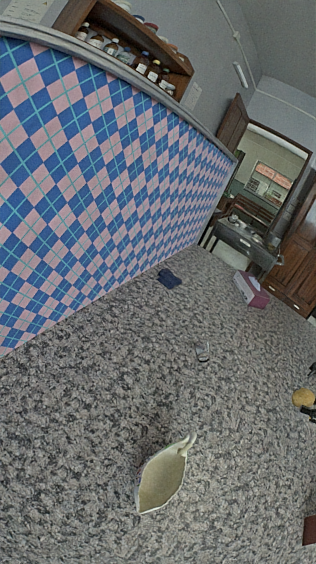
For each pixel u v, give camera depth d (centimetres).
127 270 79.7
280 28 90.4
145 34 59.1
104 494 28.4
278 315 113.5
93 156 35.9
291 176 586.7
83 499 26.1
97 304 69.6
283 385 70.0
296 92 199.6
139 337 65.7
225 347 76.4
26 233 33.3
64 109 24.5
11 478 23.4
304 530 22.3
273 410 59.0
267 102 228.2
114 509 26.3
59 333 55.2
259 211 670.2
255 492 34.7
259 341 87.0
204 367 65.3
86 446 35.6
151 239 82.2
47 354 48.9
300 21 63.9
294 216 256.4
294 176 581.6
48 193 32.6
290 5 49.3
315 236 225.6
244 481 37.3
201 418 50.4
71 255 47.8
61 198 35.8
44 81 18.7
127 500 28.7
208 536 24.0
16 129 20.7
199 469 38.4
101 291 71.1
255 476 38.8
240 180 674.7
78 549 16.5
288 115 221.3
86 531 20.5
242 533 24.6
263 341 88.1
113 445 37.9
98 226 50.4
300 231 233.8
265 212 667.5
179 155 61.7
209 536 24.0
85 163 35.4
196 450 42.5
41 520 19.1
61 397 42.1
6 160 22.5
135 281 87.4
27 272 38.3
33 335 50.3
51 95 21.2
